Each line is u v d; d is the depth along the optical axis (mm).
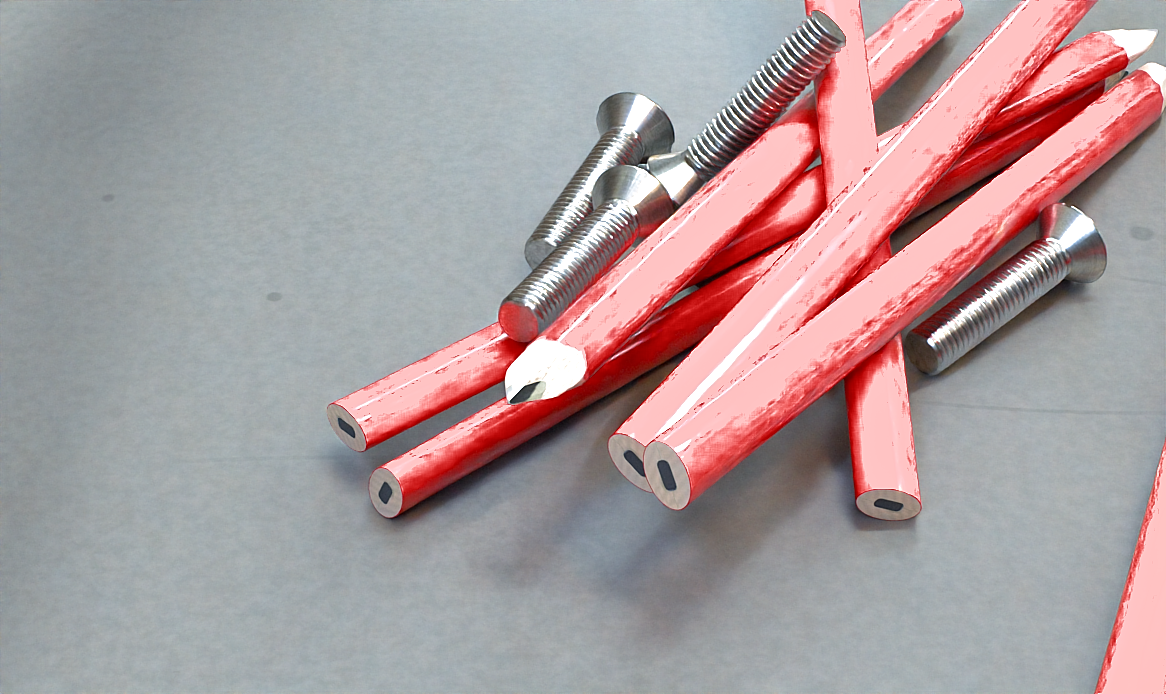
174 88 488
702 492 362
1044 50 462
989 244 425
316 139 474
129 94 486
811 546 389
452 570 384
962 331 419
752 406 371
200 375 419
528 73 493
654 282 392
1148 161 473
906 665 369
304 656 369
